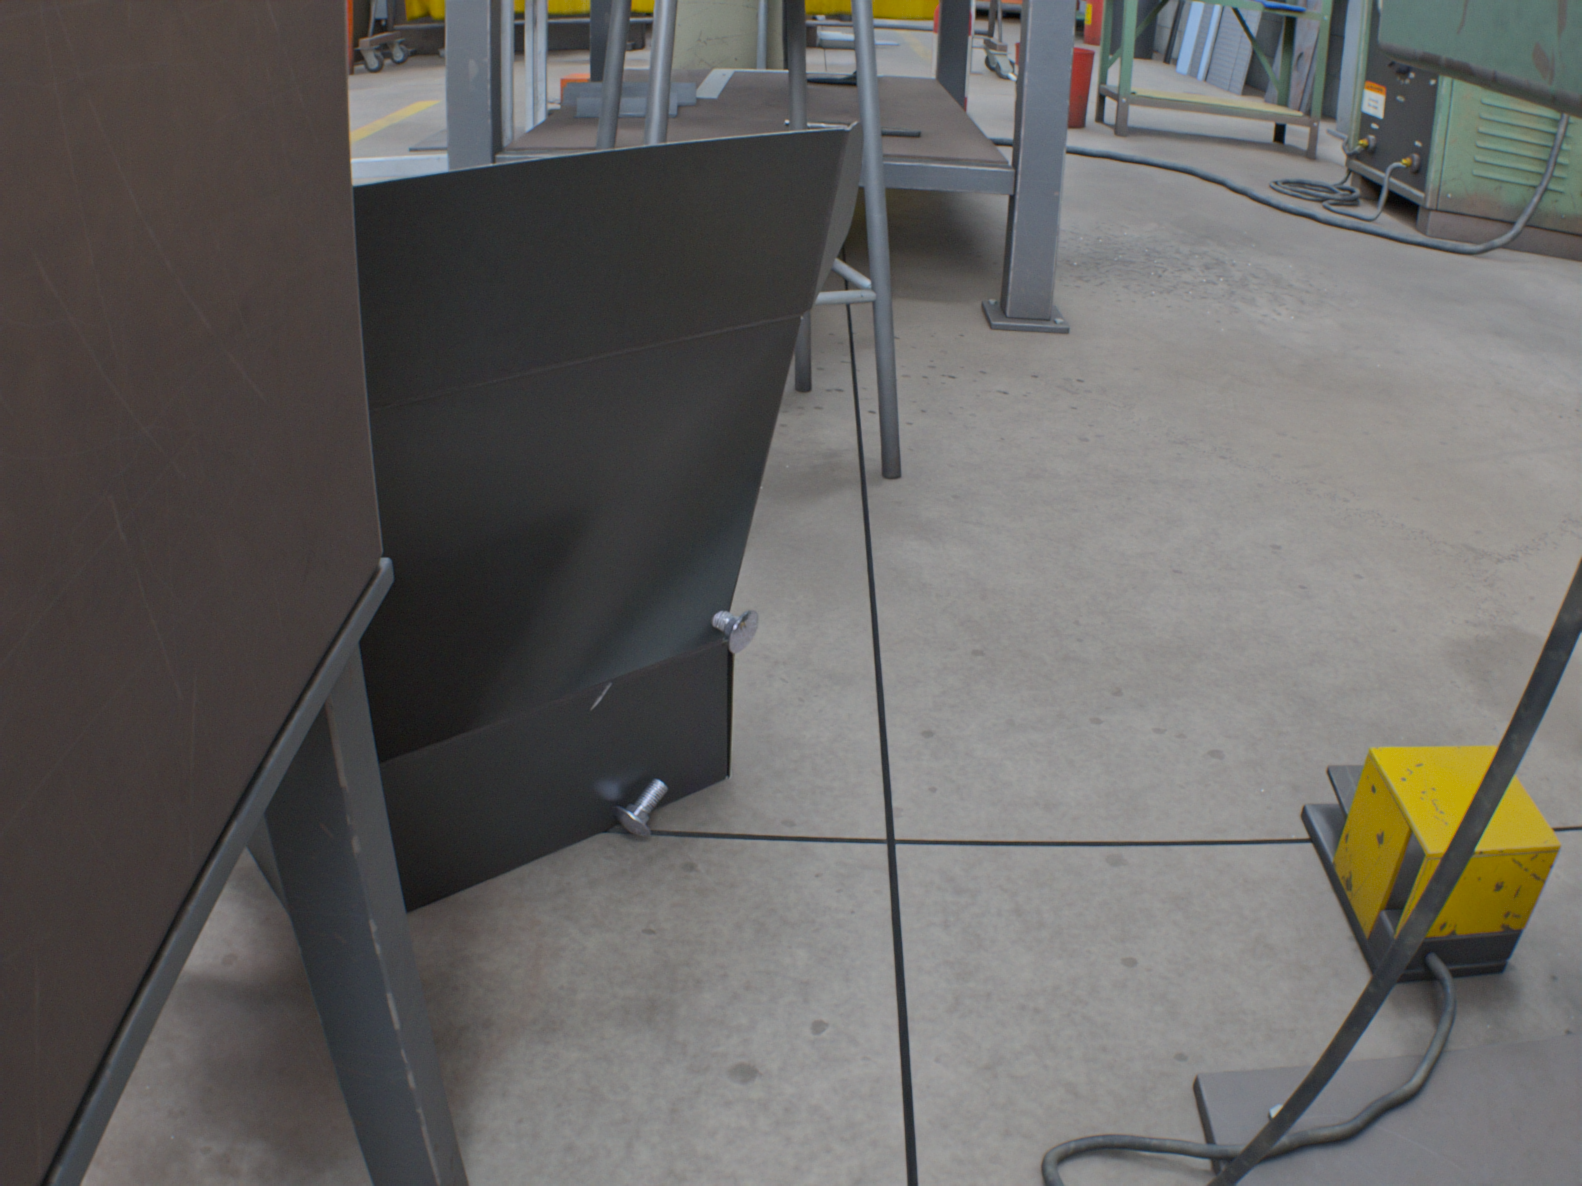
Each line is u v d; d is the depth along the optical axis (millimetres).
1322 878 820
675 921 780
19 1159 188
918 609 1143
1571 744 960
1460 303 2337
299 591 349
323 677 371
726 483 756
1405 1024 693
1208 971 744
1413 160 2976
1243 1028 700
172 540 267
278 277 319
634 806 845
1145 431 1562
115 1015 233
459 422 599
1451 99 2781
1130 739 970
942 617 1132
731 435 731
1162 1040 694
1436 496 1428
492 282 562
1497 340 2108
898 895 810
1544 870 683
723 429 723
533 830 812
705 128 2054
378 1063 494
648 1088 658
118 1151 574
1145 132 4201
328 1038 488
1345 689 1039
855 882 819
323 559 369
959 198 2843
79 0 200
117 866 240
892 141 1988
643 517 728
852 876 824
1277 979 735
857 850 848
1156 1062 679
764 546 1243
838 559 1224
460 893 791
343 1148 601
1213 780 923
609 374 641
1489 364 1960
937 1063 681
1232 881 820
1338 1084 640
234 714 304
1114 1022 708
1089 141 3863
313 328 349
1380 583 1218
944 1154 623
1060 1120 643
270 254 312
